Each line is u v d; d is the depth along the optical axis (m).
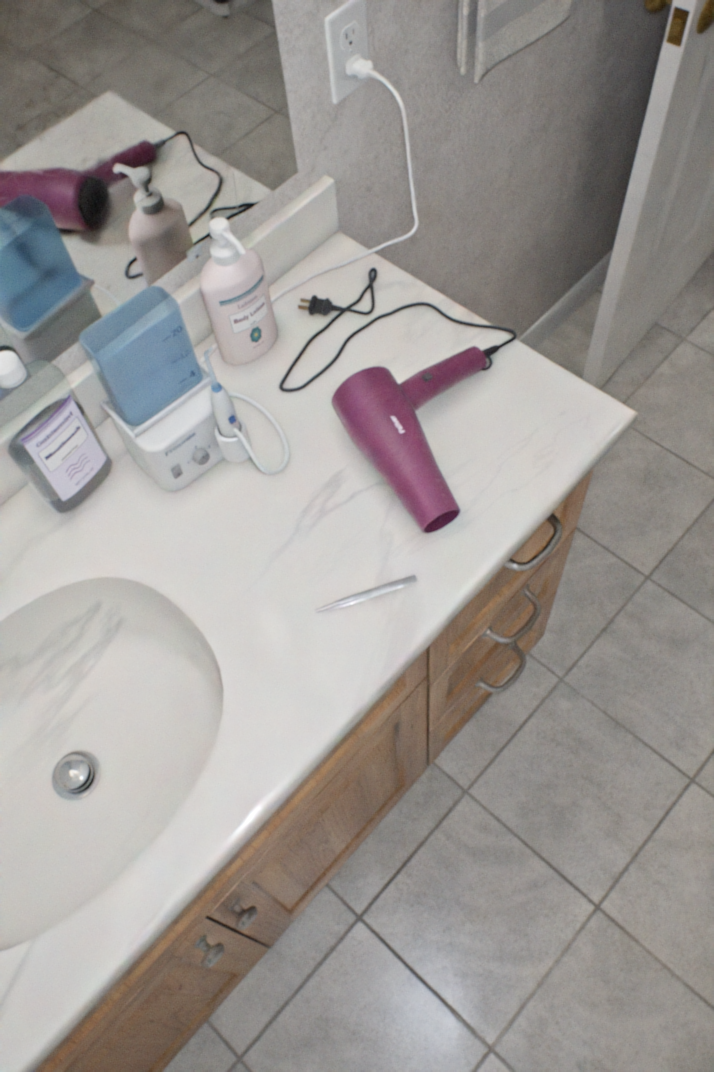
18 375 0.920
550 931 1.585
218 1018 1.557
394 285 1.243
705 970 1.537
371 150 1.285
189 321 1.172
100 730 1.110
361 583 1.022
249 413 1.153
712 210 2.075
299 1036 1.535
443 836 1.677
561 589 1.905
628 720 1.757
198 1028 1.438
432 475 1.017
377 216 1.394
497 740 1.758
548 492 1.062
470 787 1.717
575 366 2.193
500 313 1.970
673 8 1.325
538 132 1.621
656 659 1.814
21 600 1.046
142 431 1.024
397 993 1.555
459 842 1.670
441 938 1.593
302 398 1.158
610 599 1.885
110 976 0.844
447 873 1.645
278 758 0.930
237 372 1.188
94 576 1.057
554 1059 1.490
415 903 1.624
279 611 1.012
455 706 1.472
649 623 1.853
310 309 1.212
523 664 1.500
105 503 1.102
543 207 1.819
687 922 1.575
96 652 1.147
